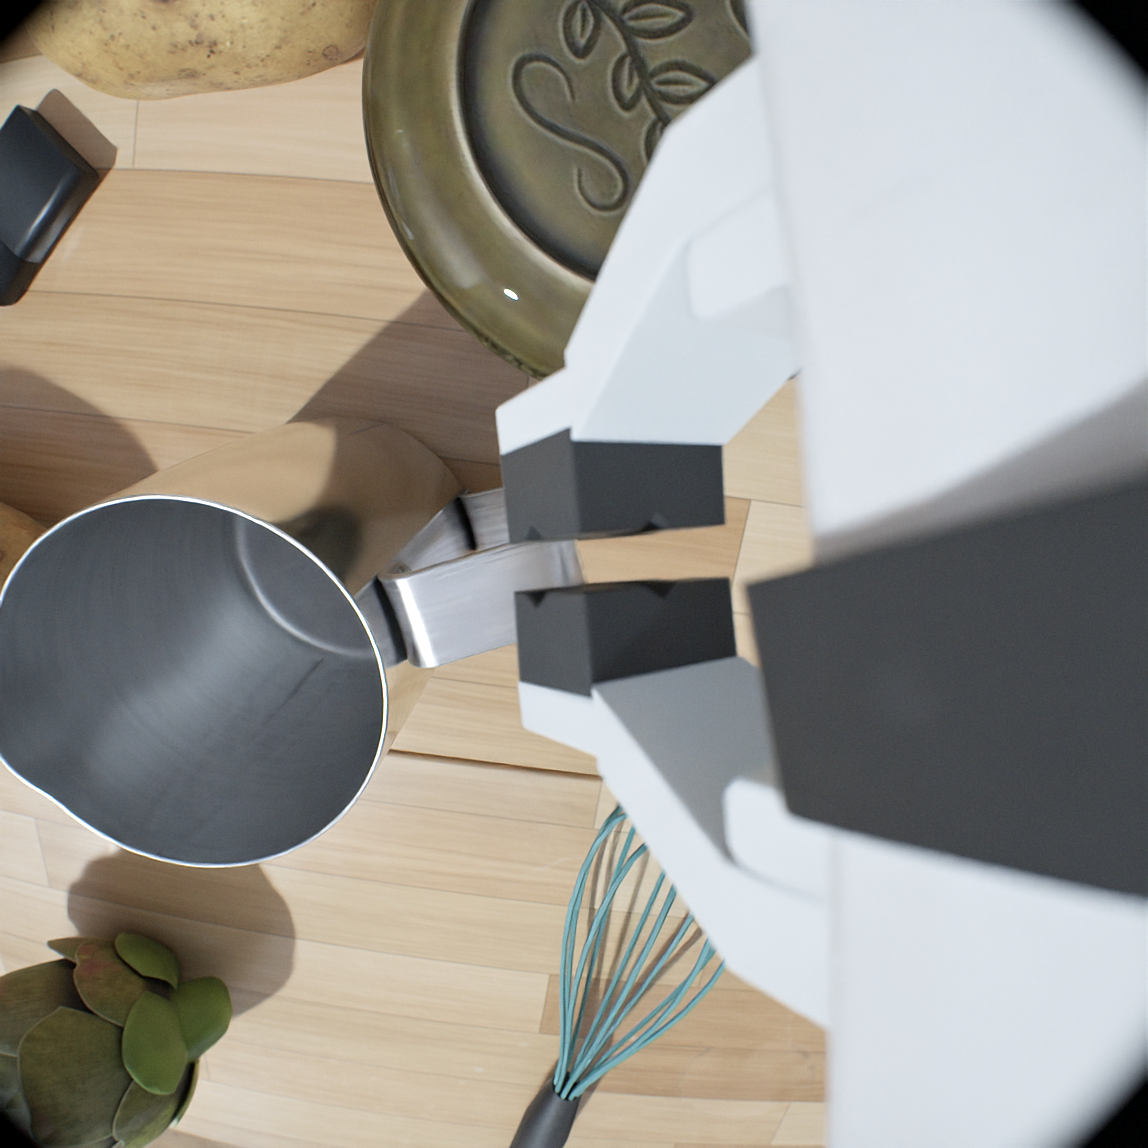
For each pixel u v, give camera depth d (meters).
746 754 0.053
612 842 0.262
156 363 0.210
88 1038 0.218
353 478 0.149
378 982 0.288
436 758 0.254
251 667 0.207
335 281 0.202
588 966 0.282
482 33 0.111
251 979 0.290
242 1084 0.315
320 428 0.175
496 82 0.113
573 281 0.122
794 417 0.212
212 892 0.275
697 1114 0.314
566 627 0.061
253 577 0.230
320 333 0.207
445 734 0.249
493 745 0.250
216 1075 0.313
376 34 0.115
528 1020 0.293
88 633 0.146
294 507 0.121
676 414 0.059
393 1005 0.292
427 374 0.210
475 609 0.124
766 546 0.225
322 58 0.156
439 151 0.116
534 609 0.066
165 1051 0.235
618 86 0.113
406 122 0.116
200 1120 0.327
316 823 0.134
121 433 0.217
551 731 0.065
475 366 0.209
